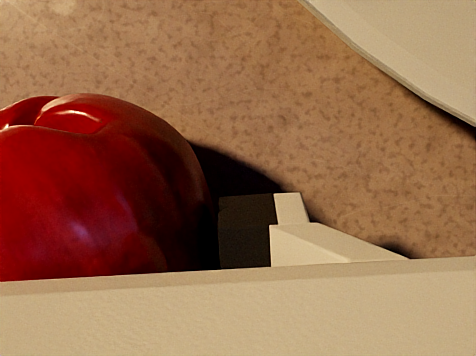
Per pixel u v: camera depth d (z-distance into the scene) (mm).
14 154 98
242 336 58
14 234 93
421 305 62
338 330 58
